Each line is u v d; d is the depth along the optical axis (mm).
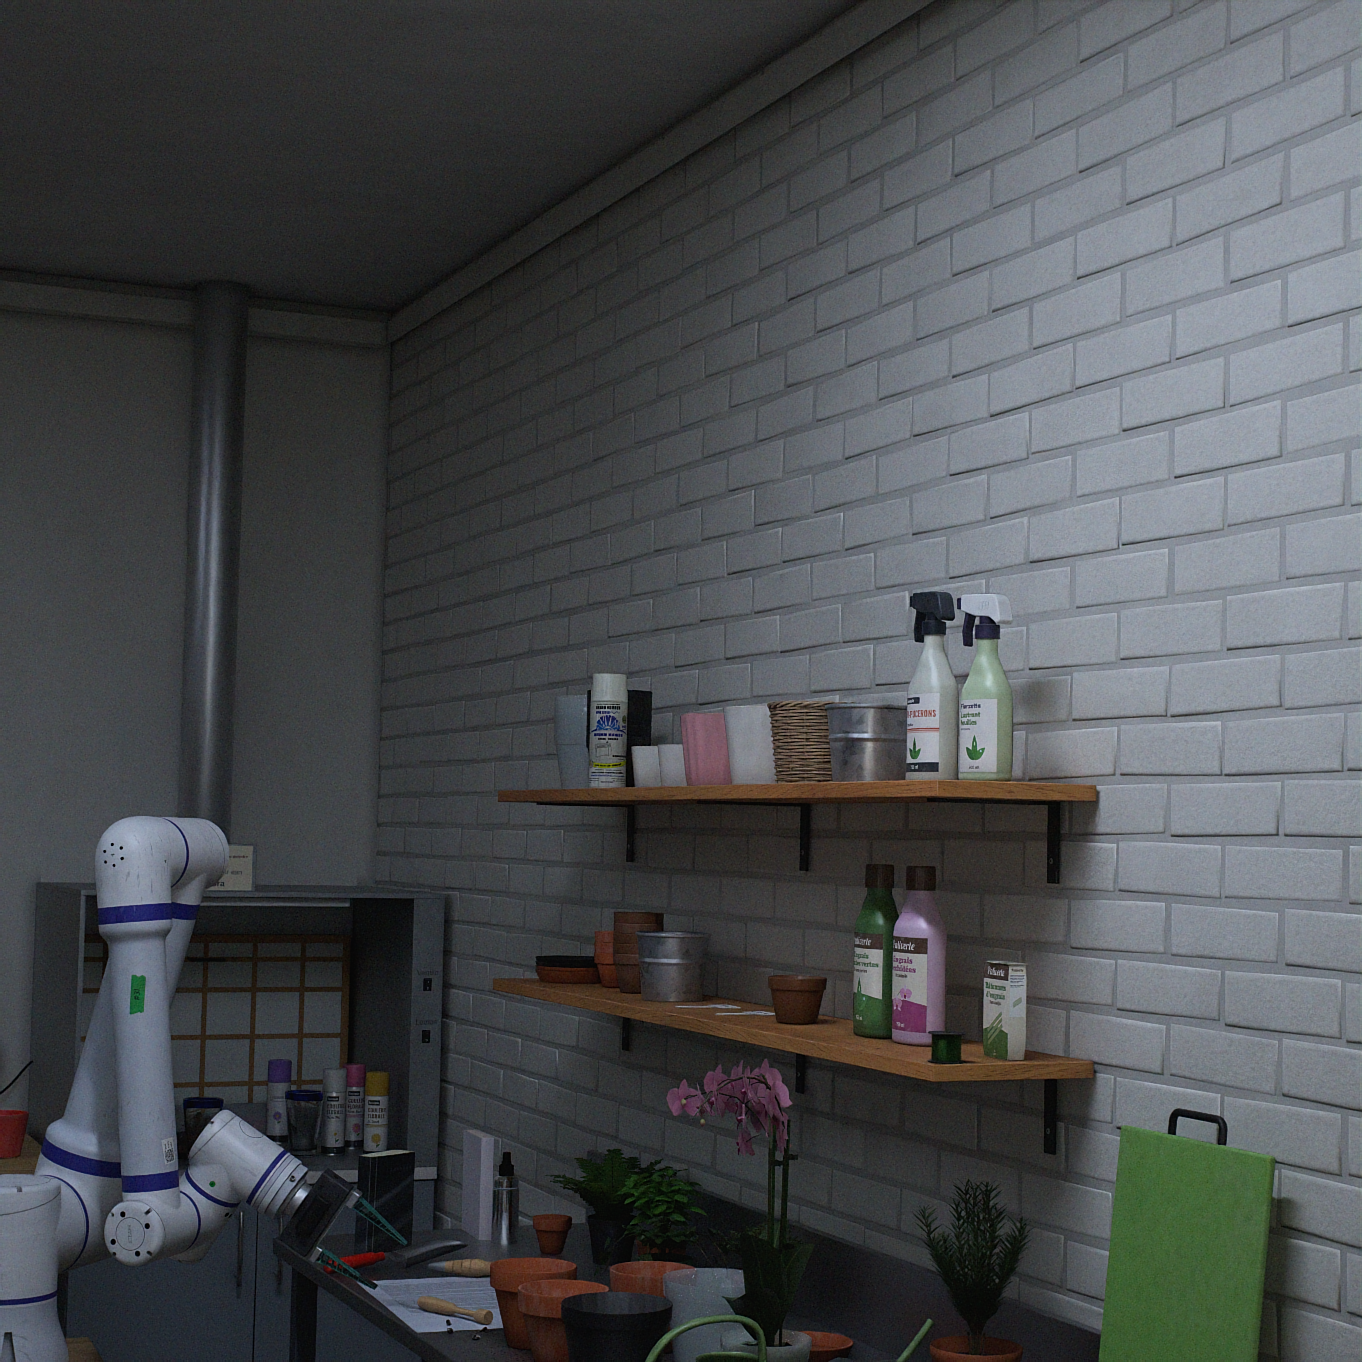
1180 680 2958
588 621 4849
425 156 4793
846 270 3857
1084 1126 3114
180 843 3726
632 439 4671
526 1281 3468
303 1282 4351
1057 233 3274
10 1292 3578
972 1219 3087
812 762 3532
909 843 3574
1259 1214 2688
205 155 4820
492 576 5411
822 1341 3537
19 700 5825
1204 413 2942
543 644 5086
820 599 3889
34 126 4644
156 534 5980
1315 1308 2673
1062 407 3239
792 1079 3898
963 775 3159
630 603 4641
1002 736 3126
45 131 4676
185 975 5794
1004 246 3398
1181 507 2973
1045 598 3258
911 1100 3536
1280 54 2831
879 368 3737
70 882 5847
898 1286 3497
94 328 5943
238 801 6030
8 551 5832
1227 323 2904
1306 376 2760
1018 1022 3070
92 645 5902
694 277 4426
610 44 4088
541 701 5080
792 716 3547
